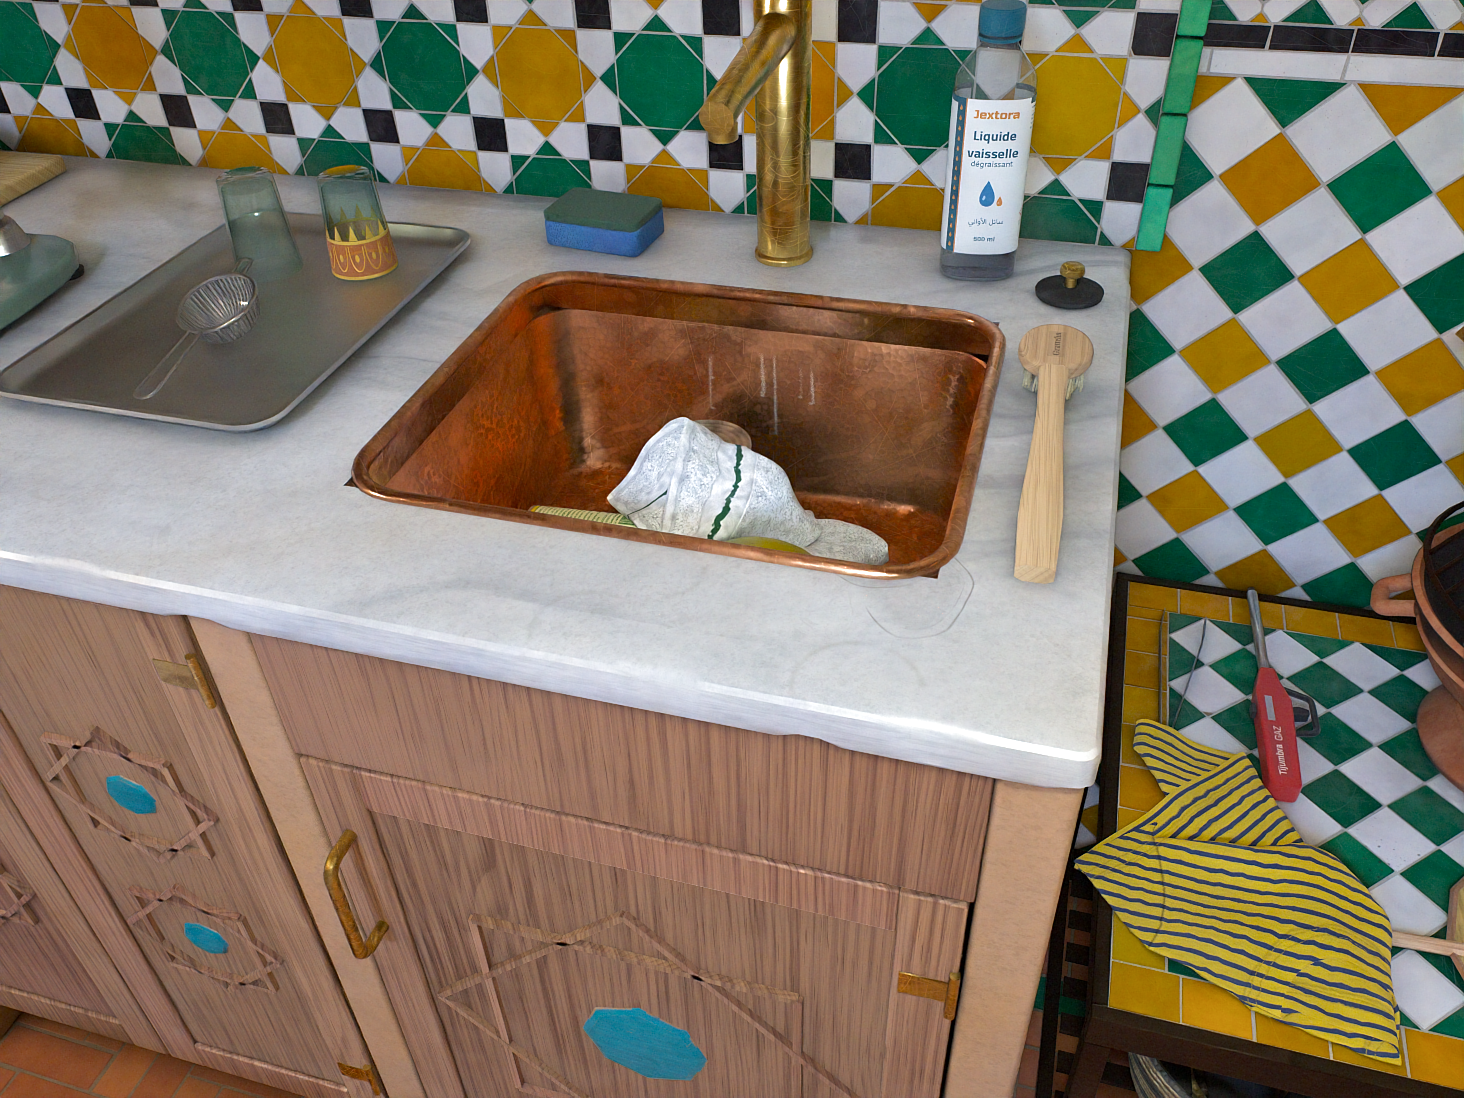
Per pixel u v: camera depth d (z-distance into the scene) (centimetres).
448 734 80.9
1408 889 93.2
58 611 86.2
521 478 105.4
